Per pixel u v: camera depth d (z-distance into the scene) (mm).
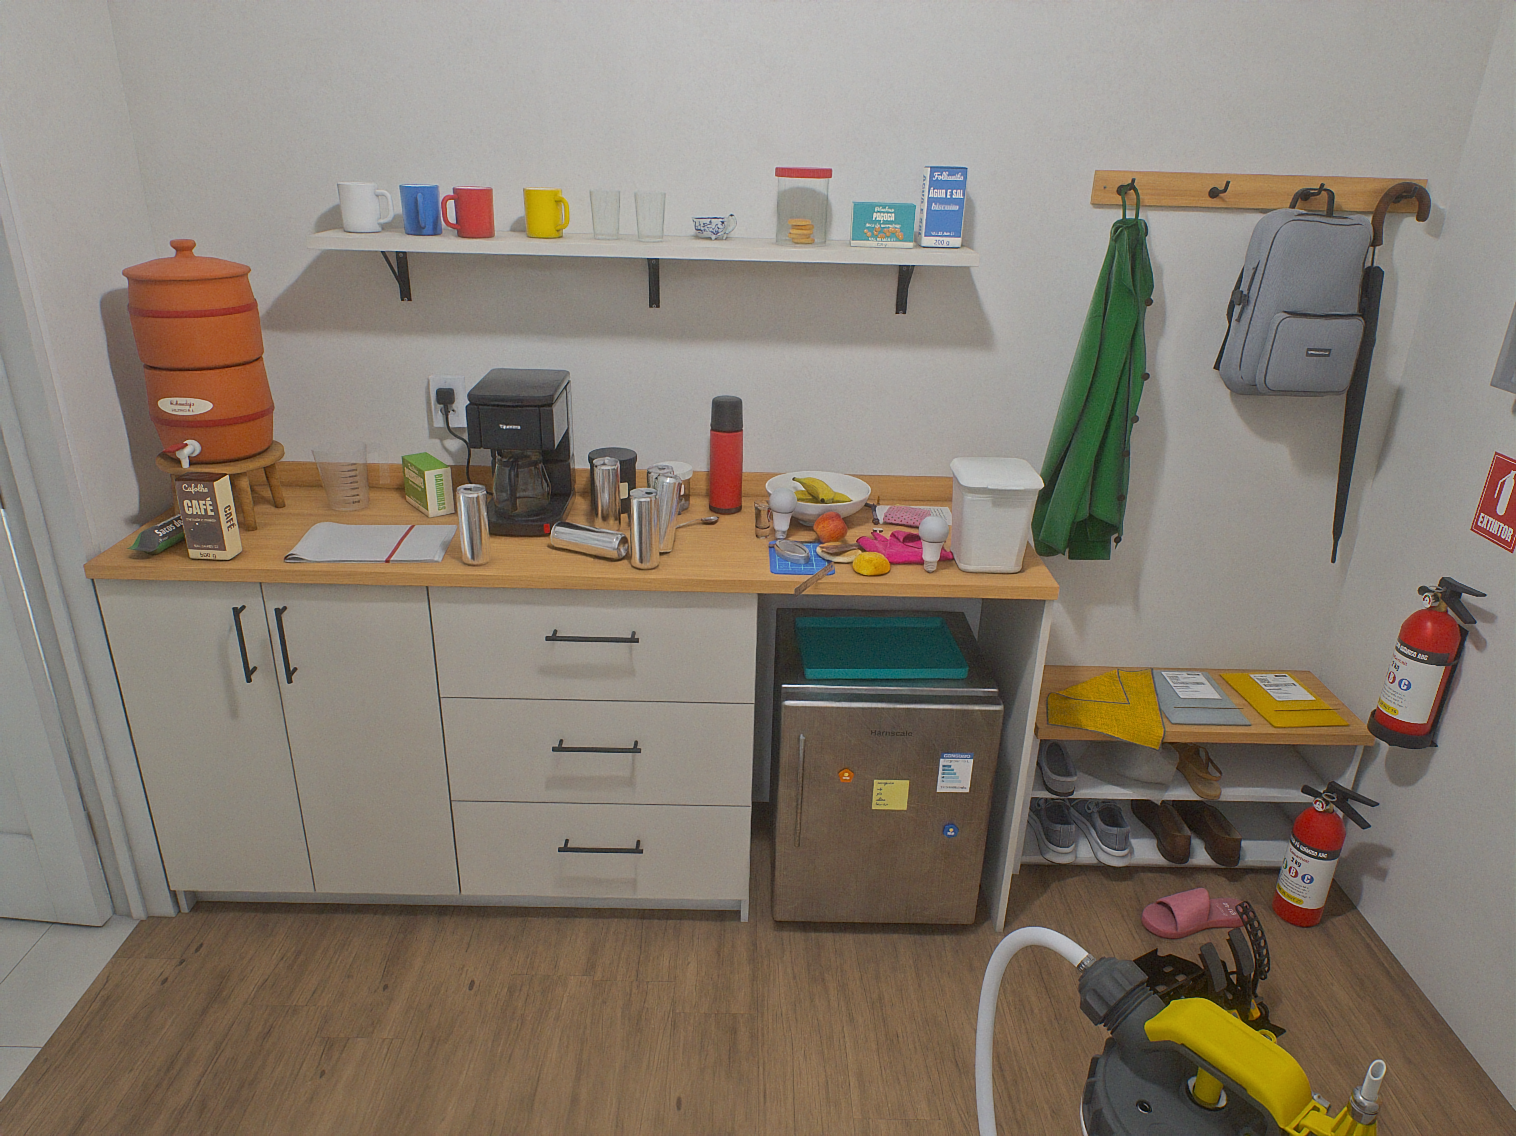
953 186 2135
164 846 2331
